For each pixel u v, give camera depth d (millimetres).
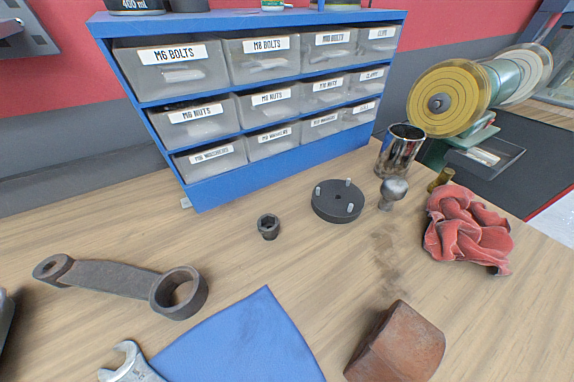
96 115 381
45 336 247
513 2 923
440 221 350
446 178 394
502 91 551
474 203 370
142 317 263
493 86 526
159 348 240
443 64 494
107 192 427
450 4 712
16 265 312
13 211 378
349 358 234
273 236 338
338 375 224
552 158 788
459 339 248
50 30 297
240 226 367
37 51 283
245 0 398
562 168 776
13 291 284
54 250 330
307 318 263
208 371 224
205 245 338
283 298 280
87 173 405
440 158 765
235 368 226
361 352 224
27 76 311
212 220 376
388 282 297
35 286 289
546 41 1114
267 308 269
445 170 392
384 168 442
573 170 755
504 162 674
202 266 312
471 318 264
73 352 237
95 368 227
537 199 870
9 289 286
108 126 401
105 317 262
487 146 740
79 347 240
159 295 256
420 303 277
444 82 506
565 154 756
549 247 340
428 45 782
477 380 222
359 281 297
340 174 475
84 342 243
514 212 956
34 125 346
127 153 422
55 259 277
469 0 753
